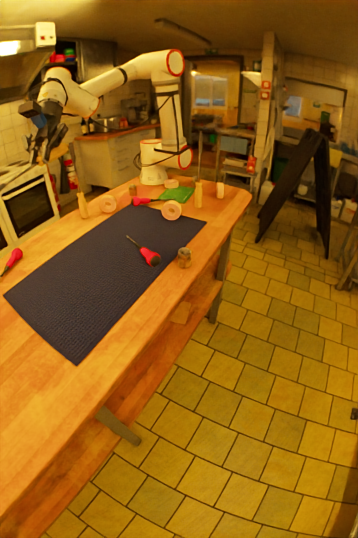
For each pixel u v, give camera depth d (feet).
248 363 4.163
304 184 9.552
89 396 1.190
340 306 5.098
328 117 14.098
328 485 2.098
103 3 3.228
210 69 19.307
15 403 1.081
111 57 7.087
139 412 2.363
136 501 2.254
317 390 3.537
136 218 2.771
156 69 2.209
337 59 5.809
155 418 3.383
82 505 2.092
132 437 2.538
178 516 2.073
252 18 4.167
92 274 2.007
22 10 2.414
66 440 0.966
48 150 1.476
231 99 20.517
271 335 4.626
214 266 4.347
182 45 8.210
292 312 5.073
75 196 10.131
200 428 3.236
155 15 4.424
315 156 6.317
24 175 5.722
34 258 2.215
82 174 10.003
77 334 1.521
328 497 1.926
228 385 3.832
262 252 6.881
